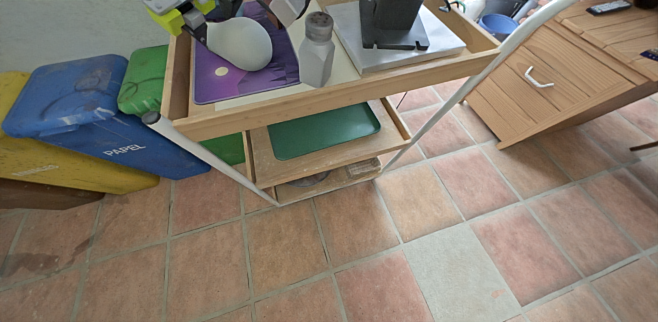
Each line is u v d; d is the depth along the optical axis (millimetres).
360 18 362
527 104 954
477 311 789
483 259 878
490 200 1005
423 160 1118
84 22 581
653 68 615
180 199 1009
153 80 562
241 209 986
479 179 1061
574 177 1066
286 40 354
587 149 1151
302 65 266
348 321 773
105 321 773
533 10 1321
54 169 679
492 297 811
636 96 880
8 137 528
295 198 829
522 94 963
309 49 238
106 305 798
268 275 847
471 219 961
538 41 854
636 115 1274
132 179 904
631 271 853
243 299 807
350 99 288
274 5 166
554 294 815
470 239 917
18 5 512
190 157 904
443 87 1400
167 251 894
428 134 1203
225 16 290
